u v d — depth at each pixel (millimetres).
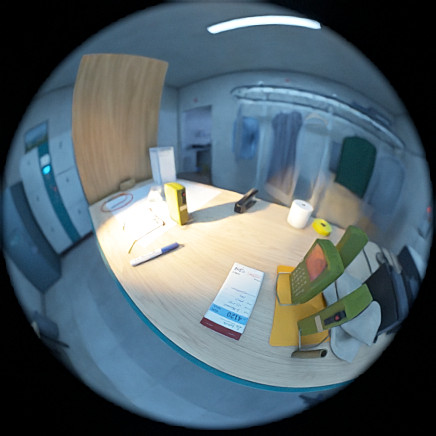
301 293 156
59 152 551
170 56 728
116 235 325
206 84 1745
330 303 137
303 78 849
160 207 483
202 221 413
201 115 3925
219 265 272
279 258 284
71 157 767
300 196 2012
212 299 201
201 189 649
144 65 267
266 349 108
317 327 85
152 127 635
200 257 289
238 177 2571
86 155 359
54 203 677
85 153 348
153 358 393
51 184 574
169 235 349
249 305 181
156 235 344
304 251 296
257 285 217
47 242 568
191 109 2298
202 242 333
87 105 202
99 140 386
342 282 159
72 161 805
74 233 1063
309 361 58
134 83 325
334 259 117
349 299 63
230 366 88
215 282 234
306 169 1731
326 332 95
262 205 522
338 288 158
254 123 1492
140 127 564
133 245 274
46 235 554
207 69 1278
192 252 301
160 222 399
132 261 241
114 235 323
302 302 162
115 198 560
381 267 90
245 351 111
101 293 739
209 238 347
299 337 106
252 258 288
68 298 454
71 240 1011
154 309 169
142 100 449
